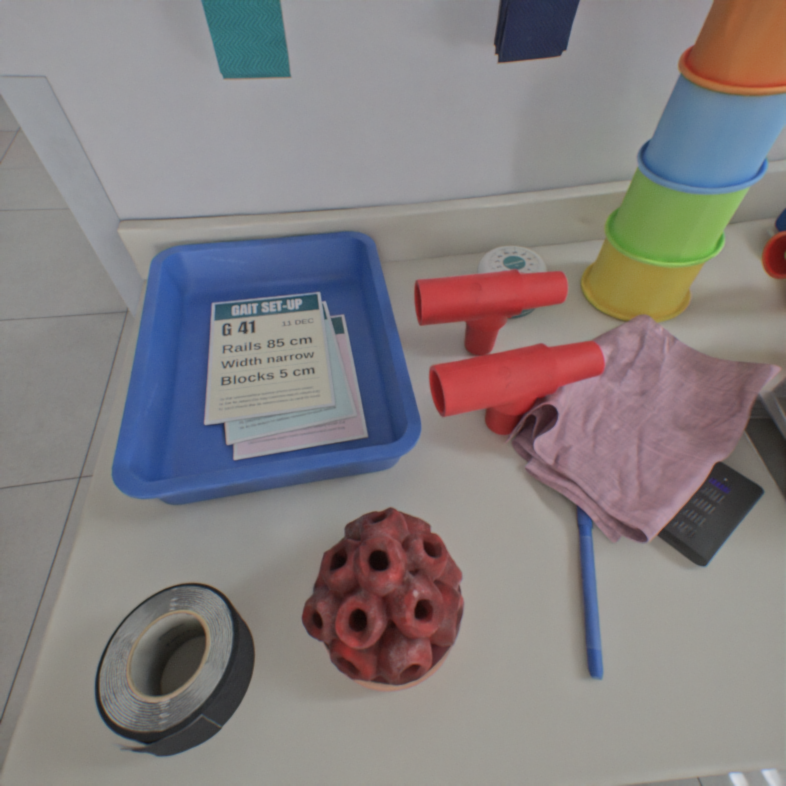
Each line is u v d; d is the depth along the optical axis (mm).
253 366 482
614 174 575
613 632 348
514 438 440
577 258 593
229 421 445
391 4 431
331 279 568
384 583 292
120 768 309
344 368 484
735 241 605
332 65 456
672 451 416
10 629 1123
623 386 464
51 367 1563
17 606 1150
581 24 462
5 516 1275
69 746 316
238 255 536
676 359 484
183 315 529
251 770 306
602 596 362
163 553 382
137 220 536
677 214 443
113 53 435
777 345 506
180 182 516
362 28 440
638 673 335
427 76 473
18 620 1133
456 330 523
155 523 396
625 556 379
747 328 520
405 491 409
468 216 561
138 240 534
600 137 541
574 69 488
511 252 528
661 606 359
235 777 305
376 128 499
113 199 523
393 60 460
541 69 483
